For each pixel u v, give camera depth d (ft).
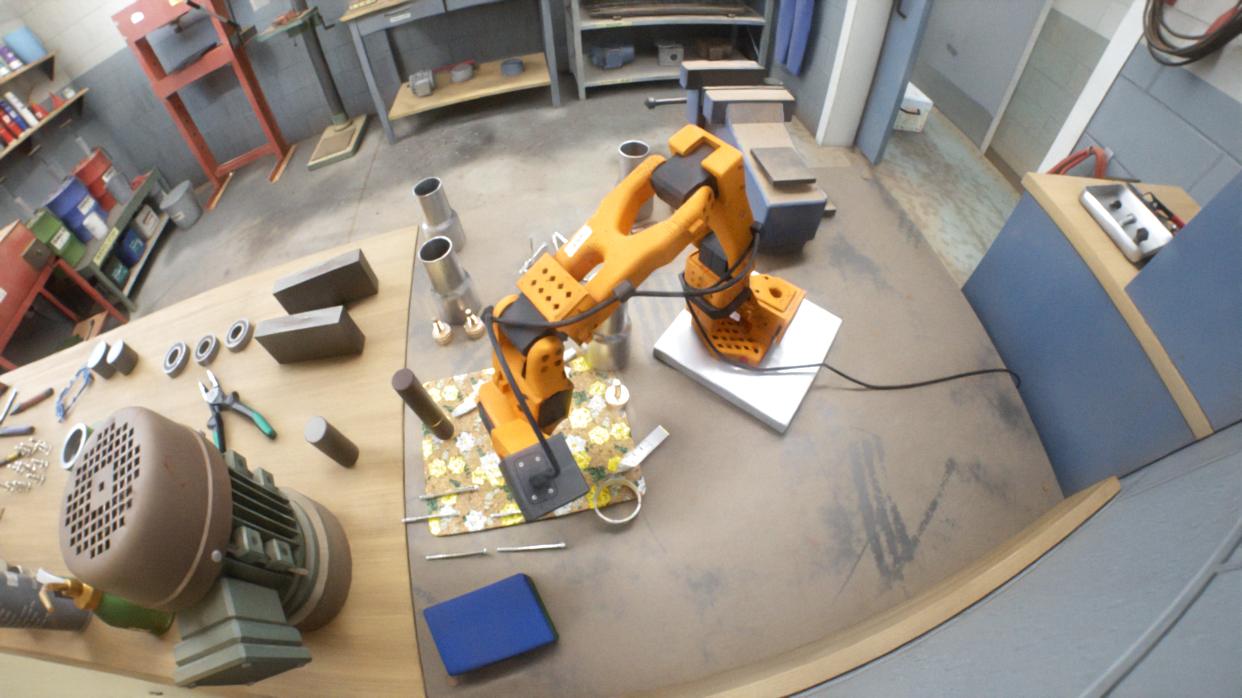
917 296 1.779
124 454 0.577
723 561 1.259
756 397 1.484
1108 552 0.563
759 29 8.129
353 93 8.164
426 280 1.879
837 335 1.677
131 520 0.505
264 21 5.926
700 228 0.912
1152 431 0.952
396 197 6.886
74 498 0.511
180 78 5.316
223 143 7.717
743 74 1.961
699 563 1.260
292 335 1.523
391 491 1.386
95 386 1.610
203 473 0.717
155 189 7.036
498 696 1.040
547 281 0.925
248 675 0.684
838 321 1.641
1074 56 4.527
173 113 5.820
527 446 0.928
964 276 5.733
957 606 0.856
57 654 0.815
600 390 1.567
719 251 1.262
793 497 1.354
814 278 1.833
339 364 1.661
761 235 1.083
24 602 0.689
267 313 1.829
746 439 1.468
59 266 4.138
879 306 1.750
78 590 0.709
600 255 0.971
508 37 8.174
